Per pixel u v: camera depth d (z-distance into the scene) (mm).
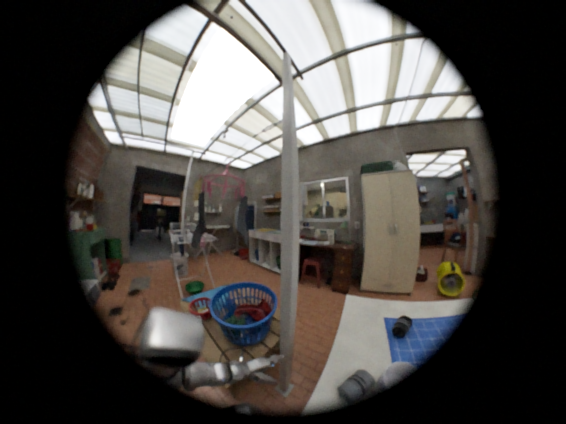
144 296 698
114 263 747
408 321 171
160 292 898
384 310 304
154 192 4238
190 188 2543
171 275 1366
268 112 1486
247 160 3324
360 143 1827
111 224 994
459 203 1409
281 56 659
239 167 3910
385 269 1092
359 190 1799
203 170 2854
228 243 3341
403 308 266
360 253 1645
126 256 1141
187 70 592
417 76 471
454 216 1484
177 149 2026
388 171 1225
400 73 543
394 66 512
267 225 2999
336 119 1633
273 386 240
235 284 694
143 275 1052
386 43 297
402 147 1347
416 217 954
